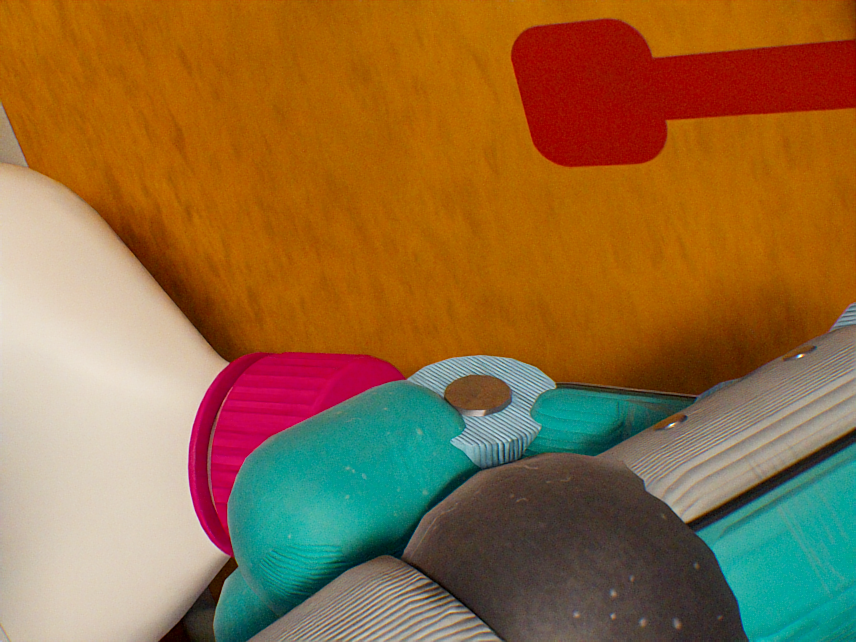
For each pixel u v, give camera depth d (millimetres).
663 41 282
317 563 116
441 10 305
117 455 271
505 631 78
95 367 268
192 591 293
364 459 118
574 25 290
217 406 261
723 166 290
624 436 121
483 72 308
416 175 332
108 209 393
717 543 82
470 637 77
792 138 279
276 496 118
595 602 78
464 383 128
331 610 81
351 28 319
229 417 254
